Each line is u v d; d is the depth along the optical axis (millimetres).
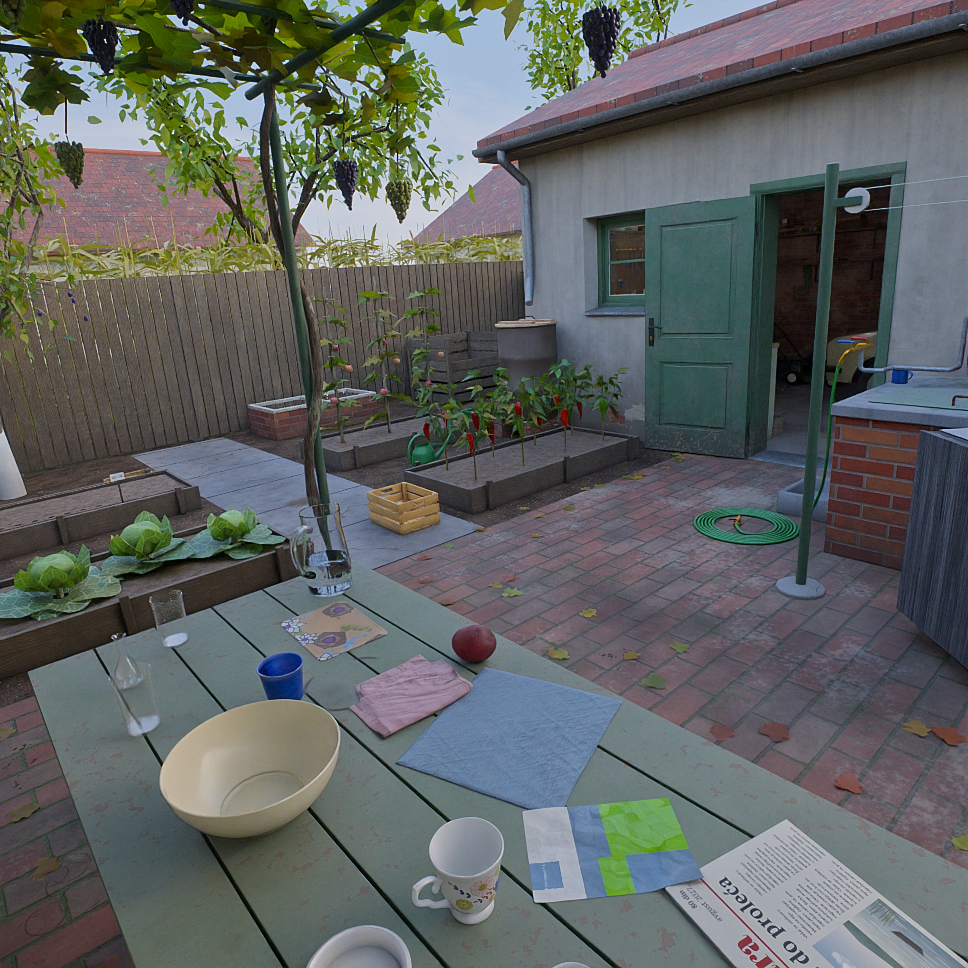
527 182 6193
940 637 2380
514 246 12160
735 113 4668
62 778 2129
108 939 1560
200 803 929
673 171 5141
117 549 3355
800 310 8592
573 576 3376
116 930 1583
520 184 6362
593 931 739
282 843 891
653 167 5261
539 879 811
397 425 6676
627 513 4217
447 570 3550
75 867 1775
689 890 775
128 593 3149
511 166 6029
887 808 1795
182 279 6898
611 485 4805
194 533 3941
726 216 4798
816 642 2629
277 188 2773
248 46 2215
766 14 6061
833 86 4157
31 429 6240
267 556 3456
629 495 4560
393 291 8627
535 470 4705
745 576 3242
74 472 6312
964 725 2091
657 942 721
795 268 8507
